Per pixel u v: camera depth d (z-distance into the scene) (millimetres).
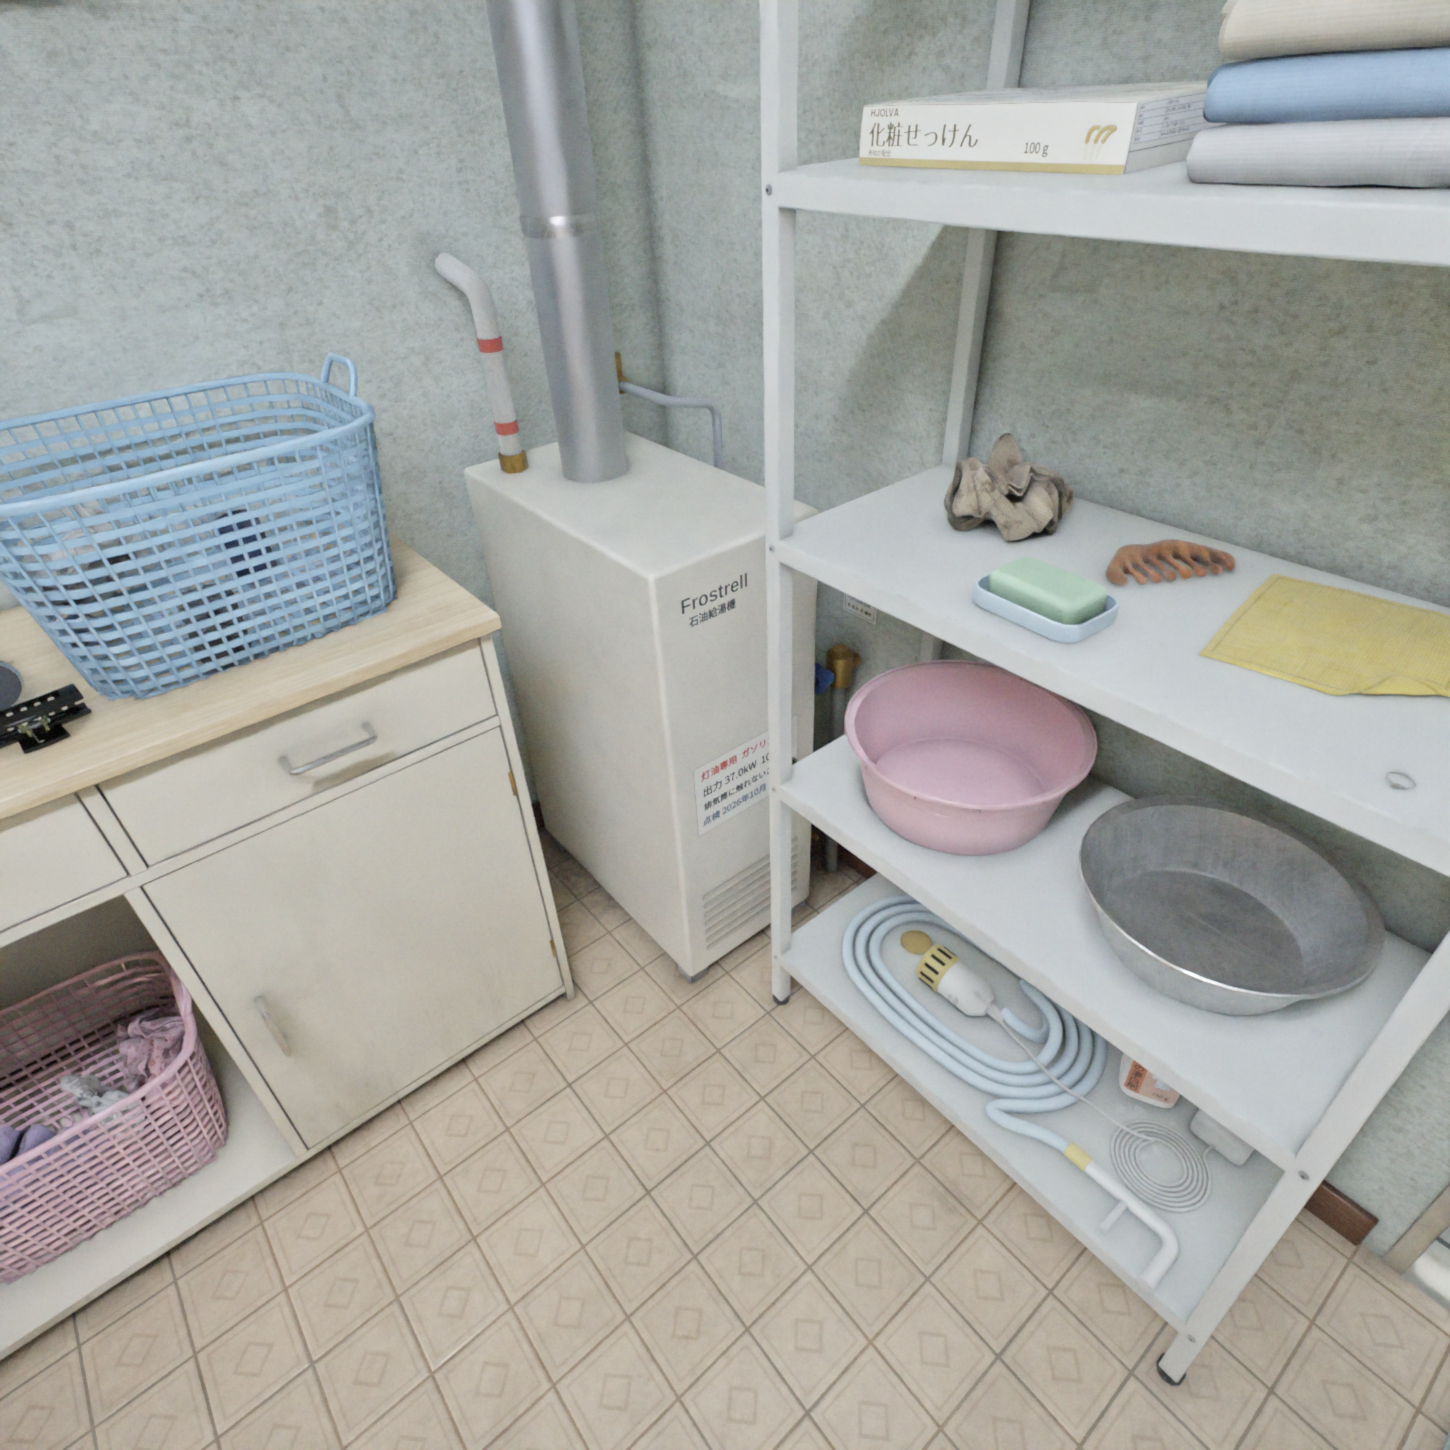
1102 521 1082
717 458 1485
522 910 1488
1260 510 989
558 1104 1515
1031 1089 1326
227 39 1131
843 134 1207
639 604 1211
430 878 1328
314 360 1344
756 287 1448
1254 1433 1135
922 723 1377
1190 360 982
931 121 797
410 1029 1446
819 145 1243
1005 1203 1358
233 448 1252
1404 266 815
